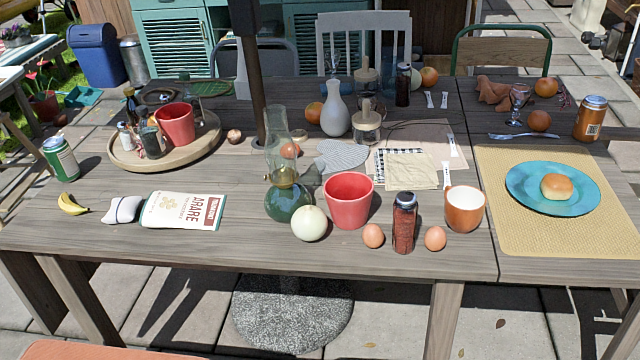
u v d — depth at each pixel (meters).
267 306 1.666
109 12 3.486
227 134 1.316
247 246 0.974
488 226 0.971
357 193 1.023
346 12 1.813
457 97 1.454
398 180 1.100
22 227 1.078
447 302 0.998
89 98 3.445
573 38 3.757
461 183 1.095
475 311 1.662
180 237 1.011
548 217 0.974
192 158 1.226
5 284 1.932
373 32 3.299
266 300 1.687
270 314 1.639
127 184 1.192
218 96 1.585
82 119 3.171
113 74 3.515
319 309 1.645
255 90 1.196
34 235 1.050
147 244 1.000
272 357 1.573
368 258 0.921
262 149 1.280
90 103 3.370
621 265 0.856
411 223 0.870
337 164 1.189
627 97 2.880
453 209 0.909
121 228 1.050
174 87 1.651
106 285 1.893
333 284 1.739
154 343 1.648
